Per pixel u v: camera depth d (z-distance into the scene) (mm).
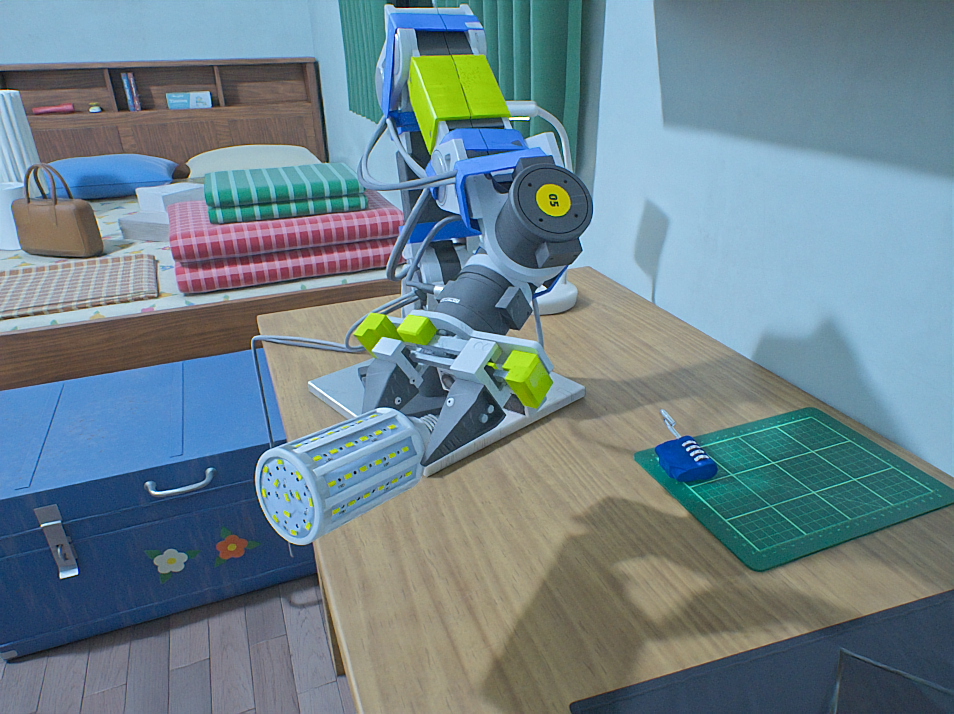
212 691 1269
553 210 427
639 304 1026
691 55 876
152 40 3196
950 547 546
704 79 862
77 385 1560
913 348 661
